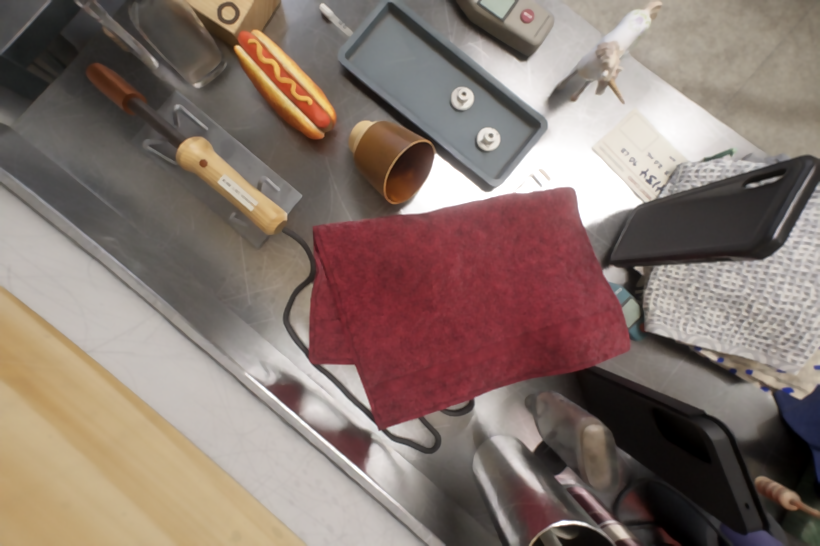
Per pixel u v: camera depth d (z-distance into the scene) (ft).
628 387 1.070
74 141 1.407
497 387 1.331
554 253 1.323
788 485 1.346
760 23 4.483
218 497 0.585
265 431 0.940
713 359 1.267
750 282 1.167
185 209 1.395
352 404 1.358
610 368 1.365
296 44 1.427
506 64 1.424
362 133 1.209
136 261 1.144
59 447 0.485
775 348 1.181
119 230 1.258
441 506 1.213
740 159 1.404
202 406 0.846
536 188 1.399
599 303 1.257
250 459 0.809
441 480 1.344
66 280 0.896
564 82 1.315
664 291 1.276
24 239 0.928
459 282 1.314
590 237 1.390
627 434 1.133
